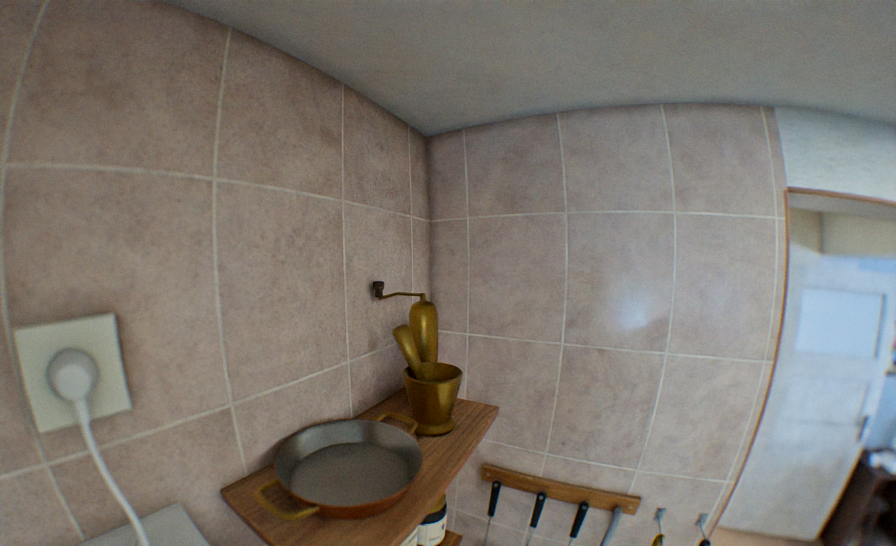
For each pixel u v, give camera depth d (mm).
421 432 421
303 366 394
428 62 354
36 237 146
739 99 240
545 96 412
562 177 478
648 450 424
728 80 216
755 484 1034
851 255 531
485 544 658
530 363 562
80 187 170
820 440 704
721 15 127
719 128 287
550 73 345
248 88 285
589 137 434
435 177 632
